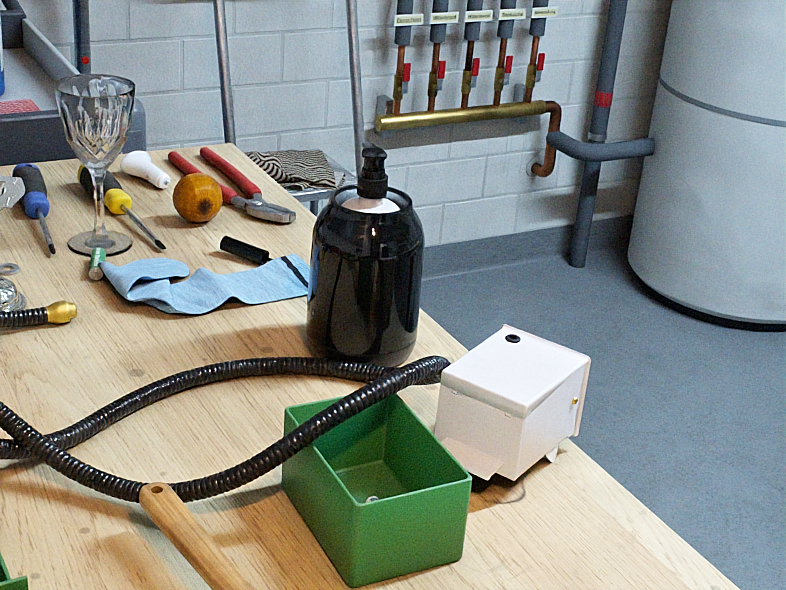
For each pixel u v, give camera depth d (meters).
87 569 0.809
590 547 0.871
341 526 0.807
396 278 1.035
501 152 3.287
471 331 3.088
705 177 3.074
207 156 1.515
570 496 0.927
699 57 3.006
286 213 1.355
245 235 1.325
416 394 1.047
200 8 2.698
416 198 3.214
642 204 3.324
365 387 0.850
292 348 1.104
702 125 3.041
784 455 2.670
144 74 2.701
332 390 1.042
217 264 1.253
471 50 3.007
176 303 1.160
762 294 3.130
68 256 1.244
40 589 0.788
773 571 2.295
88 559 0.819
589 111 3.375
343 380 1.059
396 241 1.024
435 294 3.267
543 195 3.426
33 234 1.286
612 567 0.853
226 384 1.038
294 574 0.820
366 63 2.964
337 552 0.820
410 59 3.020
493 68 3.156
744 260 3.100
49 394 1.003
